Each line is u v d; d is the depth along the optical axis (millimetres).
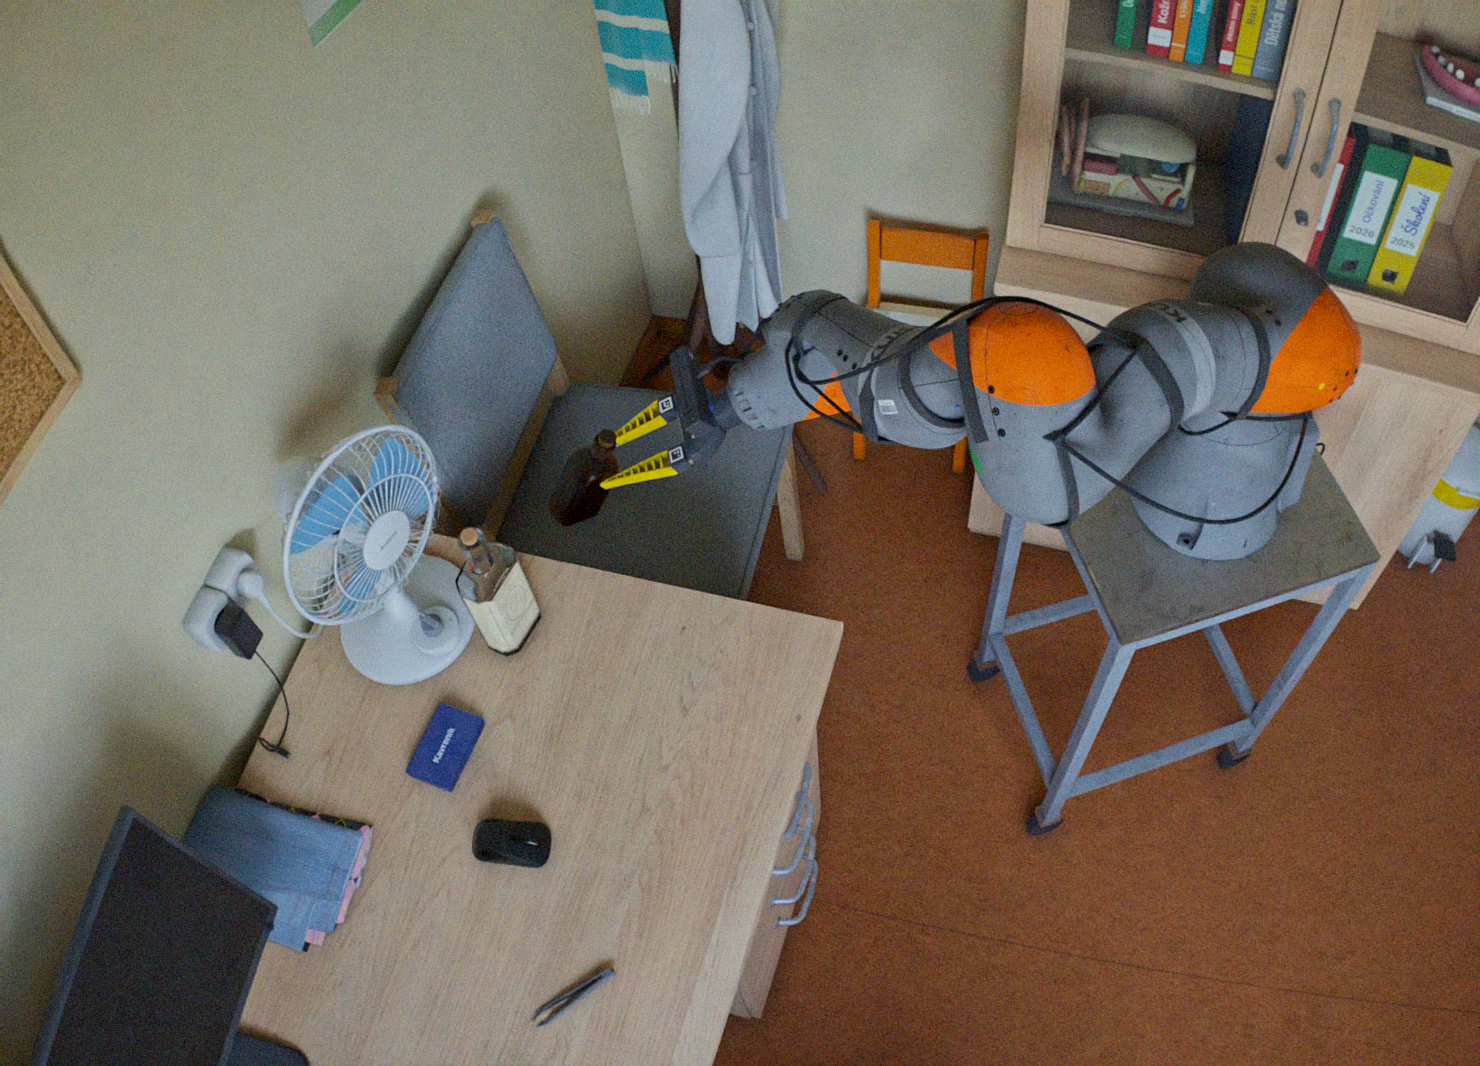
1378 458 1832
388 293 1671
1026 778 2169
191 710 1384
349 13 1368
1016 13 1862
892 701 2285
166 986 1042
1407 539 2323
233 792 1425
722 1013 1257
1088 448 1063
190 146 1152
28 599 1054
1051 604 2378
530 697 1506
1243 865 2019
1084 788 1936
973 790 2165
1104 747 2188
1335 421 1799
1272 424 1364
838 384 1388
